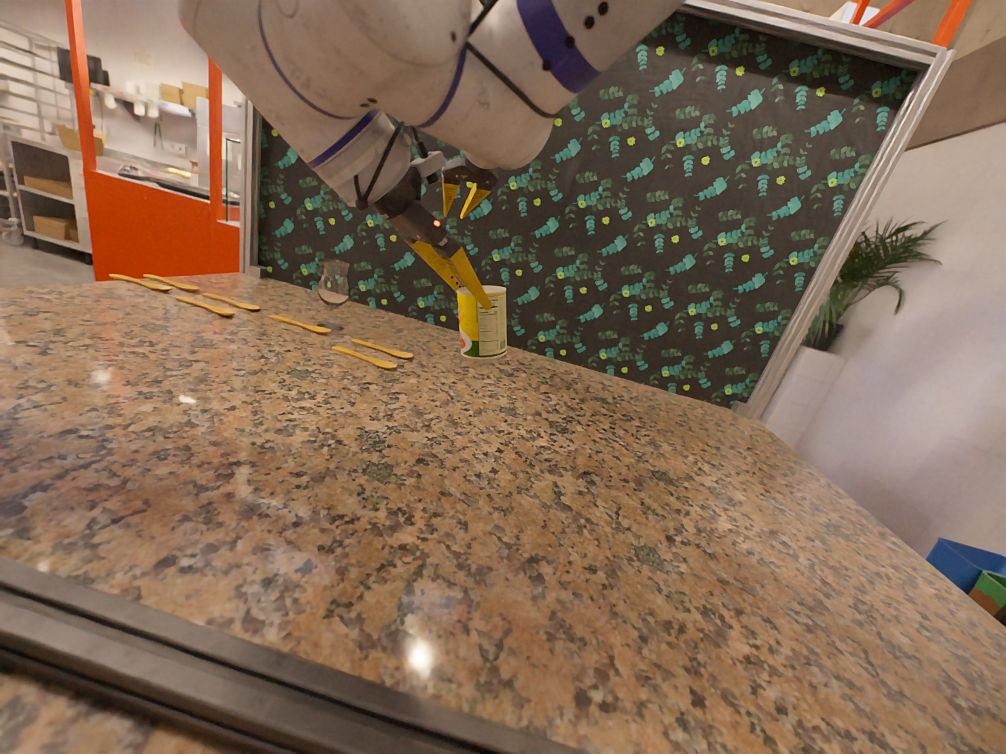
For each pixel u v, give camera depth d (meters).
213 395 0.601
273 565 0.364
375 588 0.369
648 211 1.144
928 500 1.854
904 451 2.034
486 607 0.380
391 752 0.229
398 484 0.517
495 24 0.309
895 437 2.104
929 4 2.376
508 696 0.310
